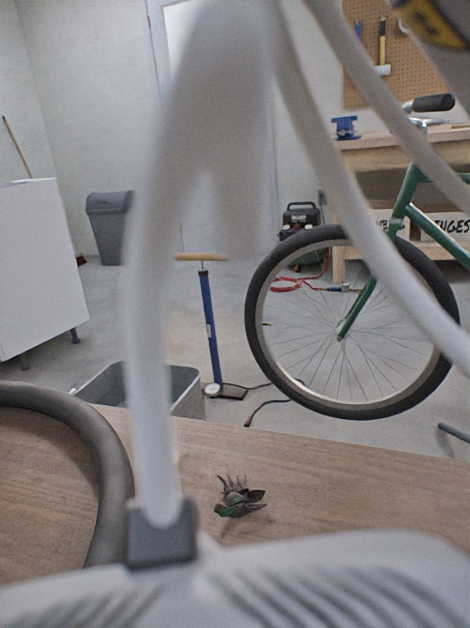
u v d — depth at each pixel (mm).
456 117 2986
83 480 486
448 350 97
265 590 62
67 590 69
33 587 73
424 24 84
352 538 74
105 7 3550
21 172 3957
